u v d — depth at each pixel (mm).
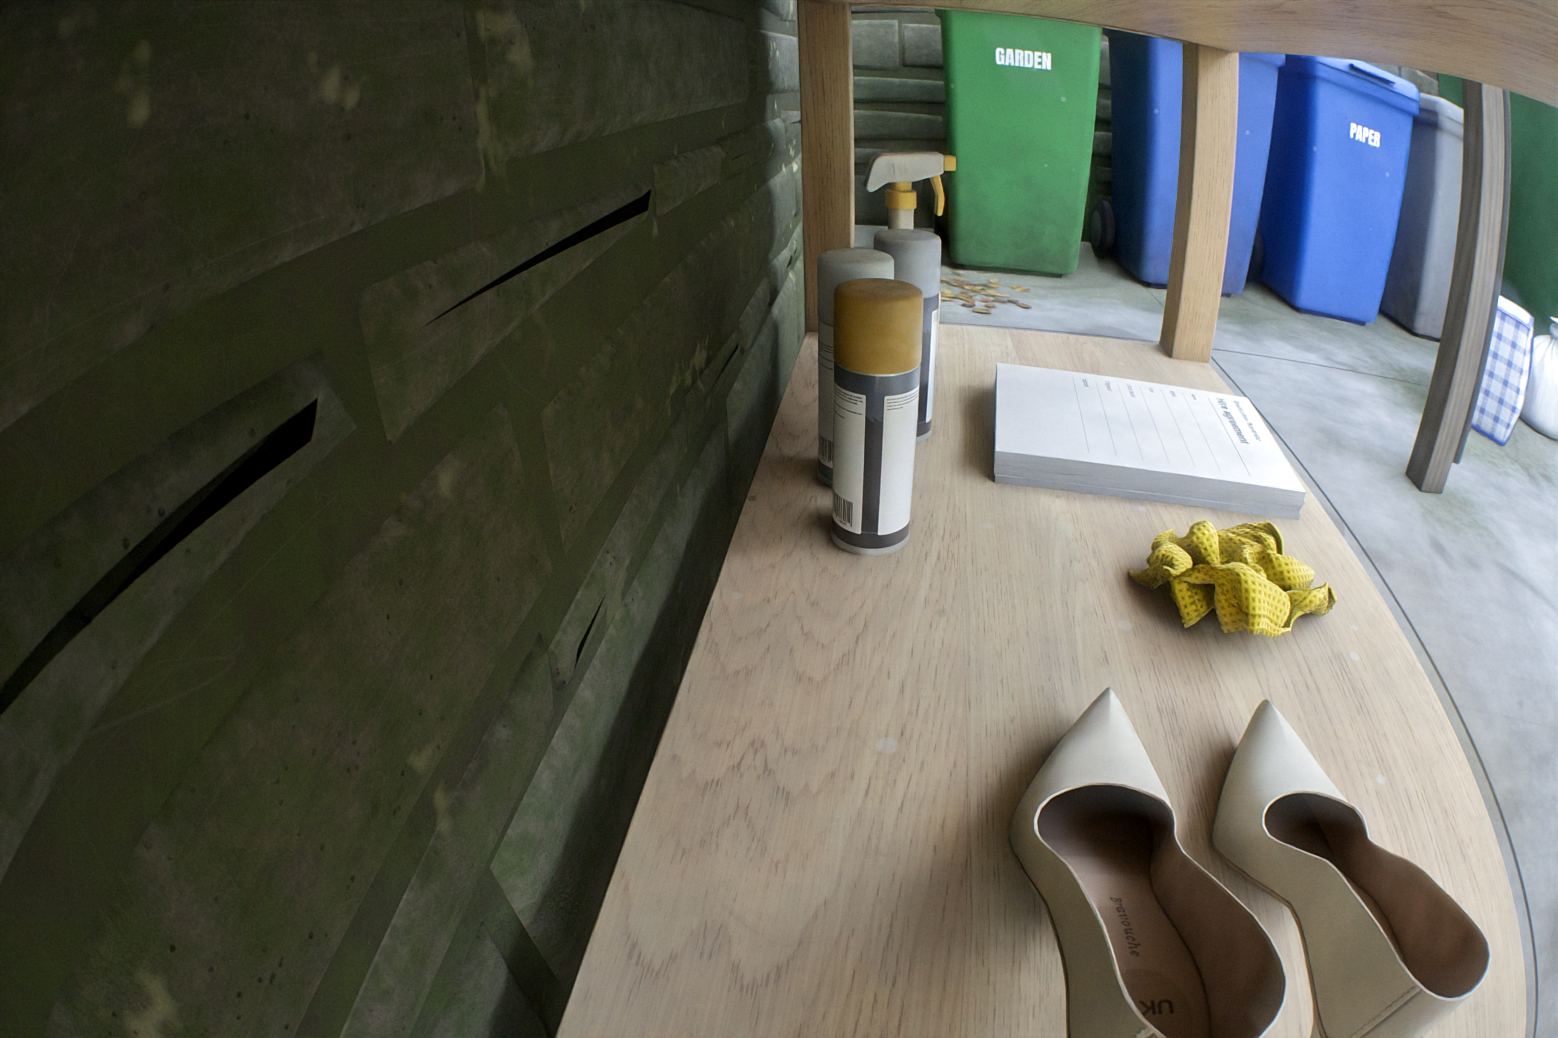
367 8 180
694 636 707
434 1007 256
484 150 282
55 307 99
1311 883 222
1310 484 1041
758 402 915
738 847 354
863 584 533
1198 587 454
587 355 418
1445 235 1578
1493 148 649
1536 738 499
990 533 579
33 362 96
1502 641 657
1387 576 819
